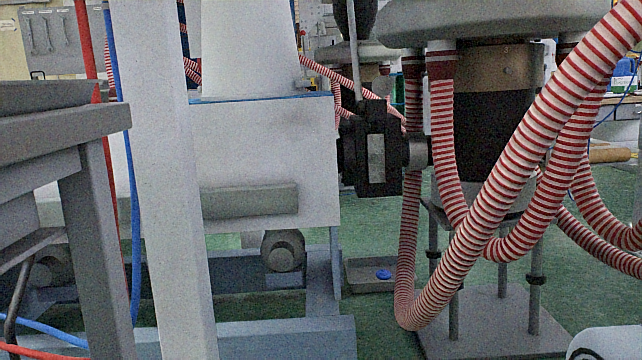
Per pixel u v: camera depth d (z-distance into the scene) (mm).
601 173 3681
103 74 4509
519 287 1856
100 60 3080
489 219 898
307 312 1394
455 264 989
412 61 1603
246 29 1306
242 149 1346
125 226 1390
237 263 1882
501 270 1756
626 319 1621
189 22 1990
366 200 3323
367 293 1928
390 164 1437
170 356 1022
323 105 1323
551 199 1083
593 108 1002
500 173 852
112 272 610
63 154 529
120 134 1330
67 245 1567
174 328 1008
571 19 1156
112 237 616
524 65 1321
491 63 1313
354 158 1432
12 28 7586
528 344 1478
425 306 1113
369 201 3293
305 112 1326
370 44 3309
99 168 592
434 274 1059
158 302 994
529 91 1381
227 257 1875
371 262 2177
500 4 1131
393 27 1318
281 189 1325
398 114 3147
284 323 1339
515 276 1999
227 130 1333
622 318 1629
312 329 1299
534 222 1113
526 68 1326
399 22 1291
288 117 1329
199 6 1977
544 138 791
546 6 1127
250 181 1367
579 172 1303
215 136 1336
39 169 481
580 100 755
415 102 1646
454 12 1172
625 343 597
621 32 689
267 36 1325
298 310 1824
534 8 1126
